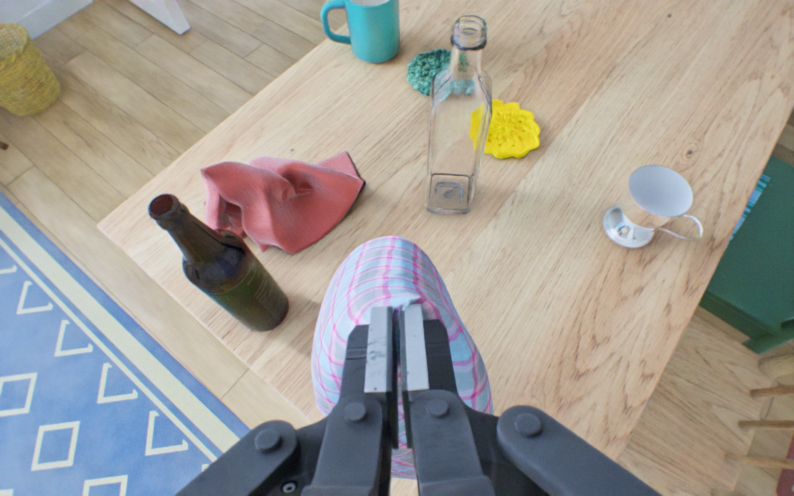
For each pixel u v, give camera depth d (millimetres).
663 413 693
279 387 453
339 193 531
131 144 1589
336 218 538
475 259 513
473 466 79
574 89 632
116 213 559
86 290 1320
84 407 1163
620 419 428
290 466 85
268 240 508
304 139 604
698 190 546
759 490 1027
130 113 1660
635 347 460
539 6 720
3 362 1226
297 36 1831
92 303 1300
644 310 478
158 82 1733
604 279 496
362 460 82
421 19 714
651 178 483
